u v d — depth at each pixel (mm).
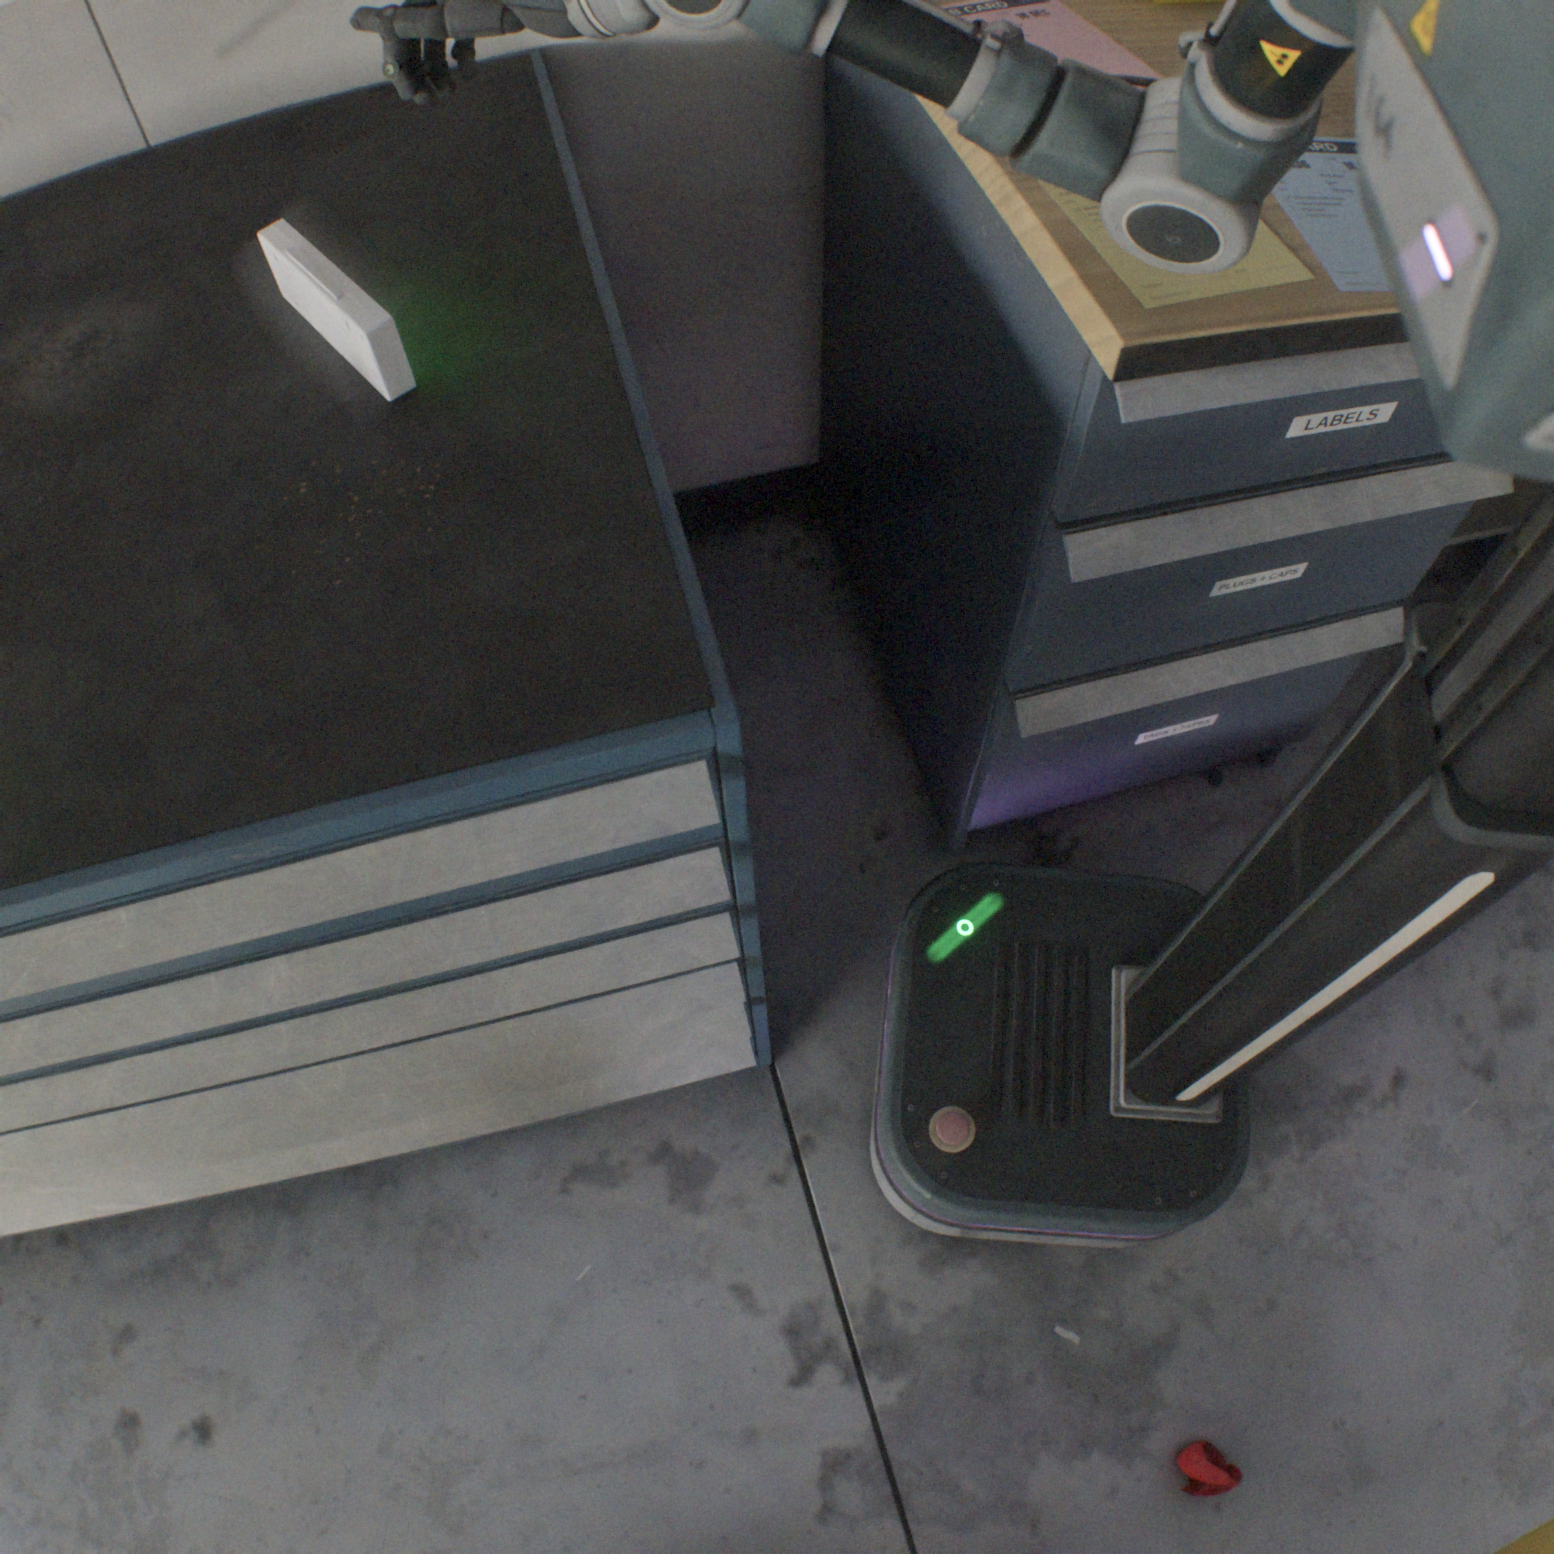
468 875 666
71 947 633
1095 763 1347
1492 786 519
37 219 939
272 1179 1177
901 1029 1174
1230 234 602
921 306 1073
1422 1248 1262
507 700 659
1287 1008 801
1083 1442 1178
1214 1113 1115
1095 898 1237
